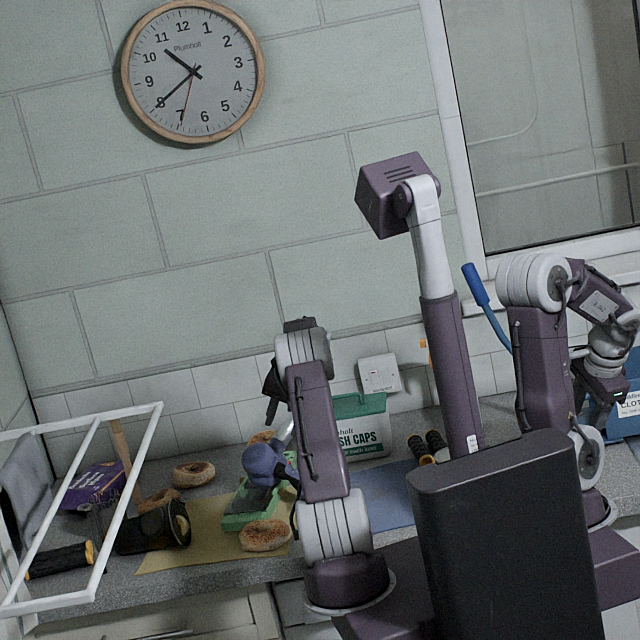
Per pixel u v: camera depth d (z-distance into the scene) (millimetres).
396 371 2723
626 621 2309
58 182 2629
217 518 2449
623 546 1785
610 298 1895
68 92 2568
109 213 2651
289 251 2678
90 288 2705
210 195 2639
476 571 1601
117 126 2591
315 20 2522
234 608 2309
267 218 2655
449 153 2724
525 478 1587
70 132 2595
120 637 2329
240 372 2760
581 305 1875
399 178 1611
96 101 2574
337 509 1763
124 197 2639
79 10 2515
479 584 1608
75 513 2625
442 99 2686
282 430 2515
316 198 2641
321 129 2593
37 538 1574
